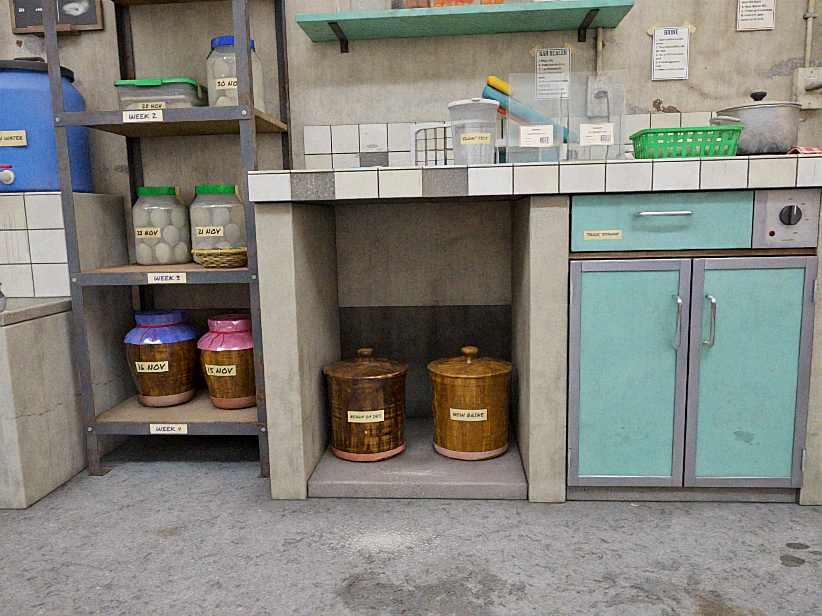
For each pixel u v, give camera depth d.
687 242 1.449
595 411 1.522
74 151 1.873
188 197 2.076
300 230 1.595
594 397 1.517
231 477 1.776
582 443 1.536
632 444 1.527
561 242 1.472
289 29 1.973
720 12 1.872
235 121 1.775
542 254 1.479
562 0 1.817
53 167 1.824
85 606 1.191
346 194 1.458
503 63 1.940
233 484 1.728
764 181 1.385
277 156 2.034
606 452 1.535
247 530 1.469
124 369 2.080
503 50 1.934
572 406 1.520
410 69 1.963
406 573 1.275
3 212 1.782
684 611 1.133
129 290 2.117
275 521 1.509
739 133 1.424
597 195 1.449
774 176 1.382
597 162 1.407
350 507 1.573
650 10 1.886
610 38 1.906
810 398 1.481
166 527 1.493
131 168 2.056
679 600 1.165
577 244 1.469
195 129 1.909
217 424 1.755
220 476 1.785
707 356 1.483
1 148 1.780
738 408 1.495
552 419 1.535
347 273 2.073
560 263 1.479
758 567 1.266
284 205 1.508
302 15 1.763
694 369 1.484
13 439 1.576
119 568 1.320
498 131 1.957
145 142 2.060
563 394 1.524
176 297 2.129
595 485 1.544
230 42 1.831
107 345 1.982
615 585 1.217
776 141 1.547
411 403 2.121
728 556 1.309
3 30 2.042
